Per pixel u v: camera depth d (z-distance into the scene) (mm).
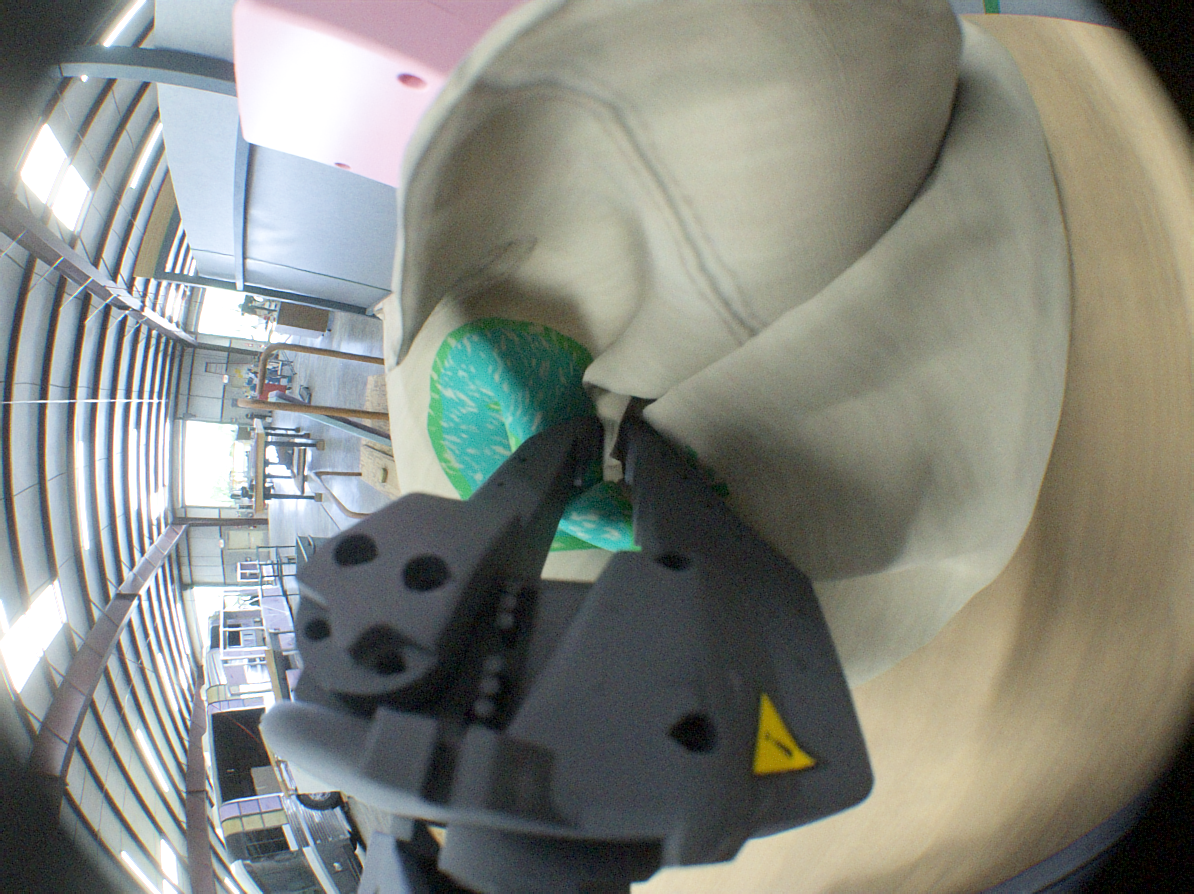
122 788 2422
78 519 4092
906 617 67
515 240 105
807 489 68
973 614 66
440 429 107
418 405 108
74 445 3929
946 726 64
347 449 3547
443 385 103
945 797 56
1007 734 51
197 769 6613
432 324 108
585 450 101
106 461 5705
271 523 13148
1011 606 59
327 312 4734
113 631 4242
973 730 58
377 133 66
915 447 53
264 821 4454
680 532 66
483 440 107
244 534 14362
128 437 6955
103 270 4226
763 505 77
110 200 3579
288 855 3771
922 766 64
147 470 8750
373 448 2324
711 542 64
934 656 71
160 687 6933
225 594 7506
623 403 103
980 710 58
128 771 3031
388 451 2118
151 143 4057
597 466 112
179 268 9330
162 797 3902
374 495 2858
